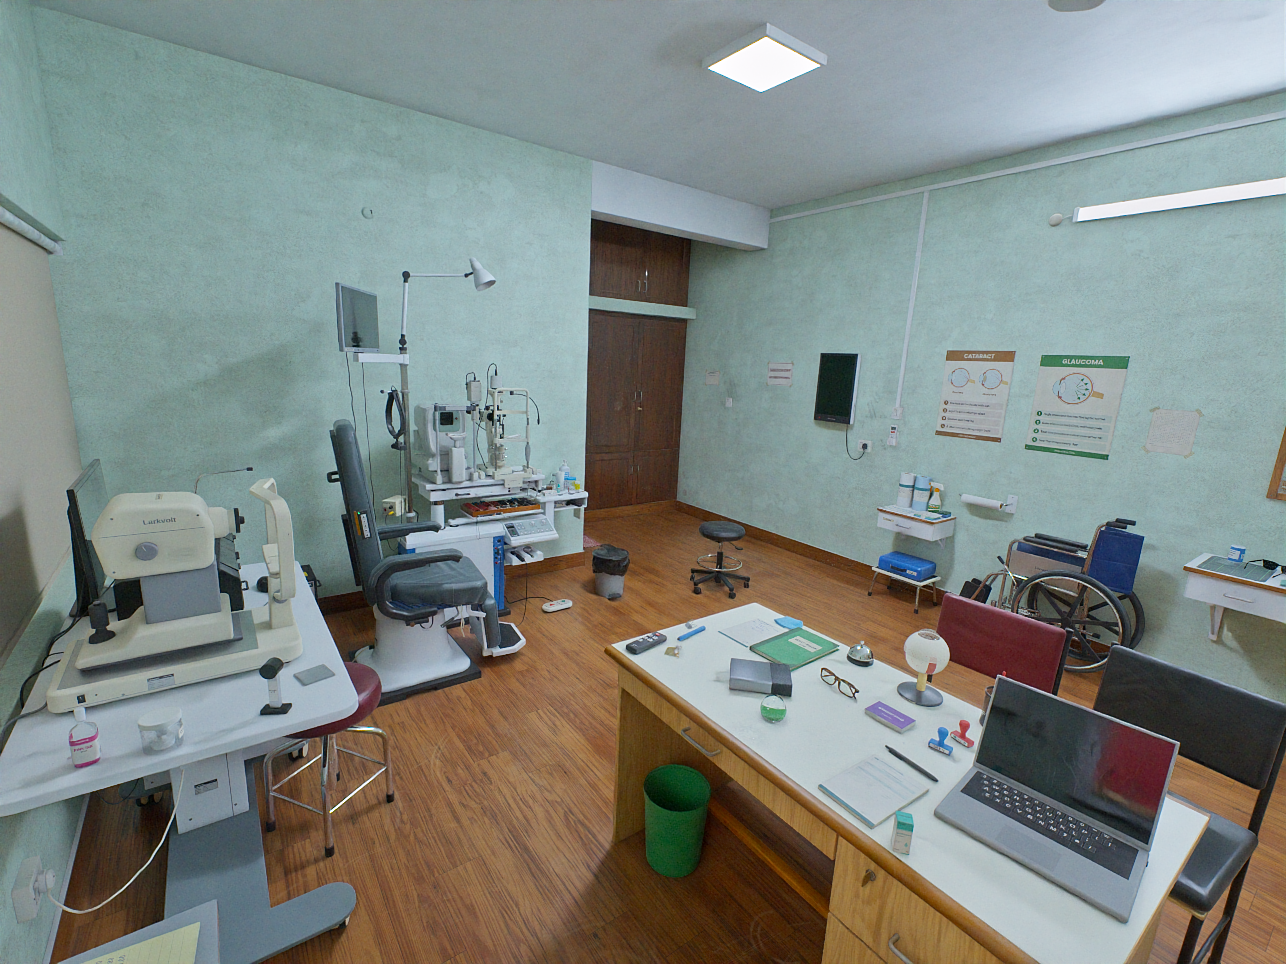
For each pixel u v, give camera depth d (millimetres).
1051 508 3730
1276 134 2825
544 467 4460
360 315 2967
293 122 3155
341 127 3286
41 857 1553
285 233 3230
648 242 5865
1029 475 3814
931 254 4191
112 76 2727
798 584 4642
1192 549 3205
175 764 1223
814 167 4141
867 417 4714
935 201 4136
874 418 4665
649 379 6204
